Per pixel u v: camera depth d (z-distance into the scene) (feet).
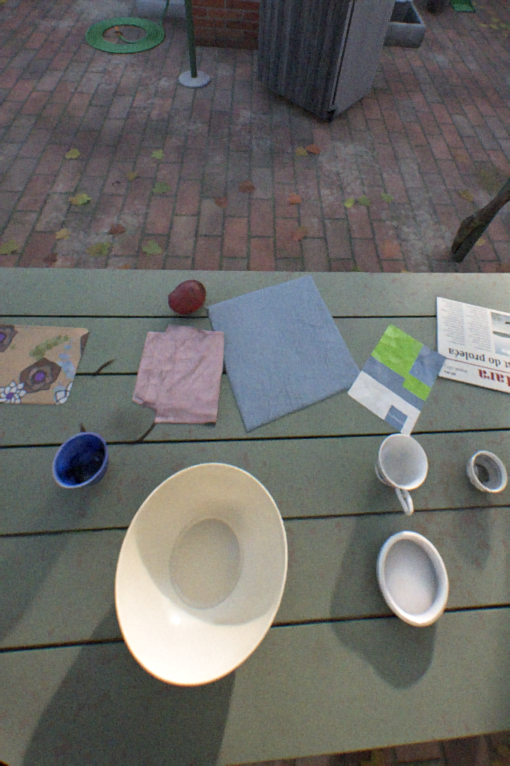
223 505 2.342
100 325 3.040
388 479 2.314
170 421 2.664
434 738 1.914
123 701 1.893
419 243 7.069
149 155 7.803
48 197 6.893
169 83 9.415
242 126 8.654
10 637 1.987
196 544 2.257
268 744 1.854
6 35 10.062
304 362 3.014
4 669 1.918
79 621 2.044
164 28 11.084
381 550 2.273
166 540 2.216
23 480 2.387
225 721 1.885
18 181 7.054
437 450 2.718
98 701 1.885
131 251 6.371
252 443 2.636
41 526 2.262
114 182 7.266
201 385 2.811
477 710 1.986
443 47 12.056
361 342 3.167
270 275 3.479
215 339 3.003
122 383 2.791
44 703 1.864
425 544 2.300
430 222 7.416
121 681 1.932
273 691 1.959
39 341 2.910
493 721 1.966
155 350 2.949
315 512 2.429
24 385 2.712
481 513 2.510
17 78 8.967
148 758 1.792
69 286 3.219
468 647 2.125
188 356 2.933
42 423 2.584
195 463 2.530
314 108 8.665
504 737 3.530
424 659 2.080
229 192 7.391
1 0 11.158
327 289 3.446
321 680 1.997
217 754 1.820
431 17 13.398
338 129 8.923
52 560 2.178
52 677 1.918
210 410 2.704
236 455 2.582
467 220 6.151
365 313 3.335
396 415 2.835
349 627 2.125
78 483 2.324
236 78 9.824
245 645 1.874
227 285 3.374
